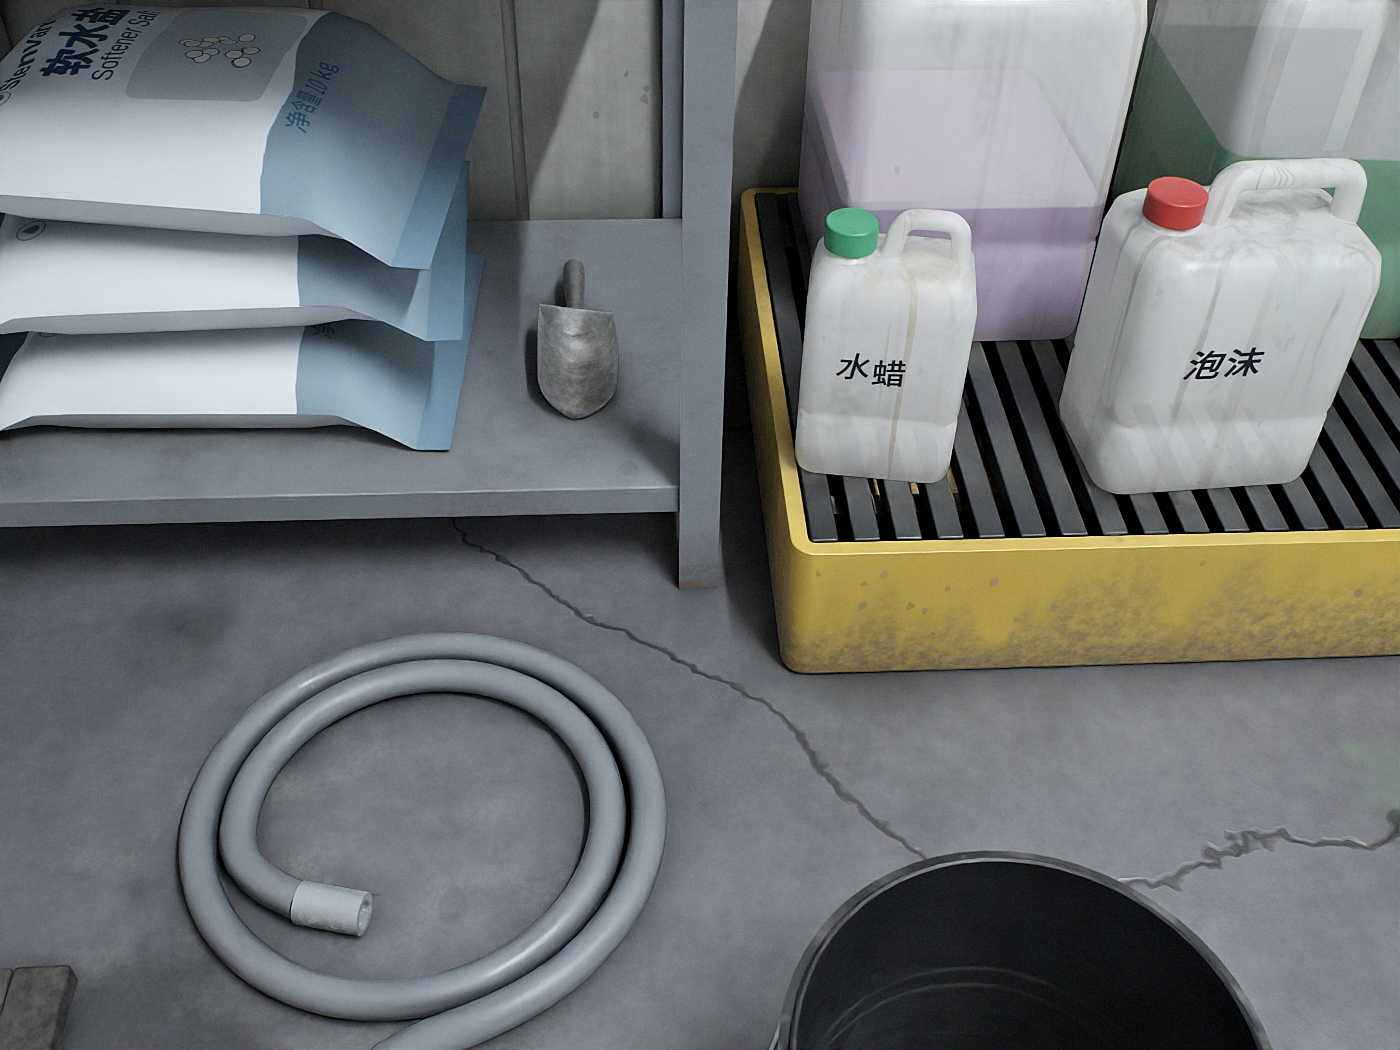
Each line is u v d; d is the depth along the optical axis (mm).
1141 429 1097
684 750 1135
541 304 1322
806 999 701
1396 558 1133
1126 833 1081
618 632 1229
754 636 1228
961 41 1094
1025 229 1218
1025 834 1080
